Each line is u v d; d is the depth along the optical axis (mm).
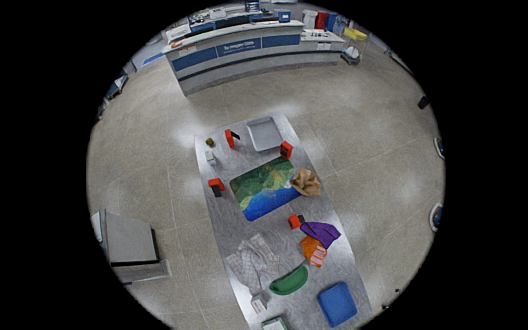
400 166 2105
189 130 2429
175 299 1453
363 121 2459
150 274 1265
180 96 2822
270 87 2791
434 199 1847
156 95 2935
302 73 3004
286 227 991
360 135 2334
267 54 2574
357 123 2435
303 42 2472
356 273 844
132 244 1266
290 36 2299
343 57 3463
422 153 2208
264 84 2835
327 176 2065
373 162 2138
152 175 2127
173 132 2433
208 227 1837
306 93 2717
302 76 2954
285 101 2623
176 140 2361
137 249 1310
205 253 1712
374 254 1630
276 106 2574
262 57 2591
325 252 894
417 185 1964
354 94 2756
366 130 2378
